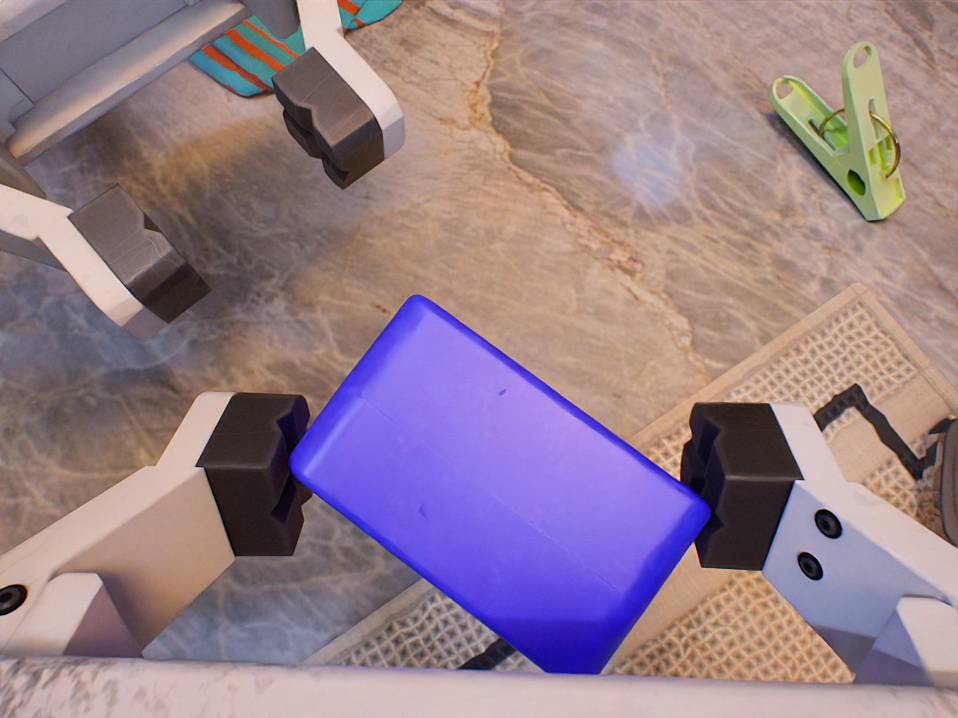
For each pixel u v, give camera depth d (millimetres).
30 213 106
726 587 289
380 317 322
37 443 302
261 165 343
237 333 318
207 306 322
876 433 309
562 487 86
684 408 310
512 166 346
